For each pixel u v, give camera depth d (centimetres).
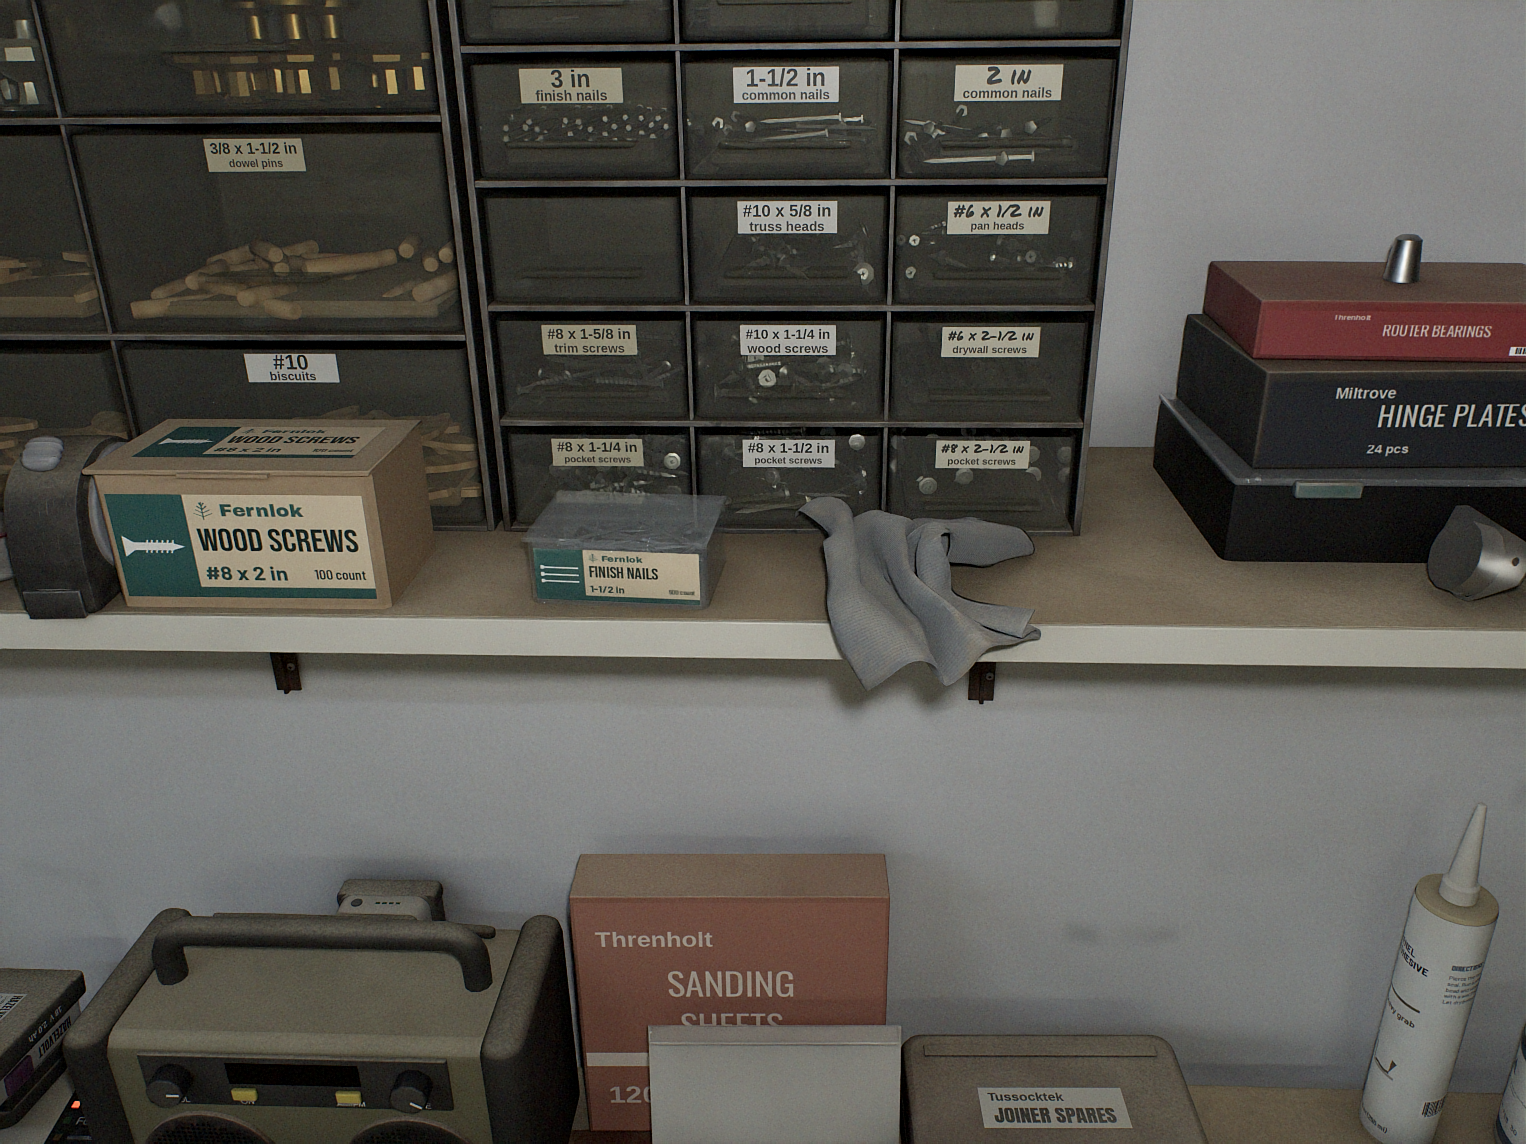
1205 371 67.2
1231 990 96.0
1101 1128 82.1
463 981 81.5
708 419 63.1
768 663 86.0
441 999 80.1
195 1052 77.1
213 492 55.2
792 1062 81.9
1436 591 57.9
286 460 55.6
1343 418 59.4
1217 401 65.4
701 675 86.6
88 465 56.2
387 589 57.1
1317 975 95.0
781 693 86.9
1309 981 95.2
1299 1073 99.1
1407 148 70.3
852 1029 80.9
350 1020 78.5
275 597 57.2
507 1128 77.4
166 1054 77.0
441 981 81.6
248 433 59.3
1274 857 90.7
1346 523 60.2
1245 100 69.7
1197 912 93.0
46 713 90.5
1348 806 88.6
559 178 59.2
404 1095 75.4
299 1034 77.5
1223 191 71.7
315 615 56.7
